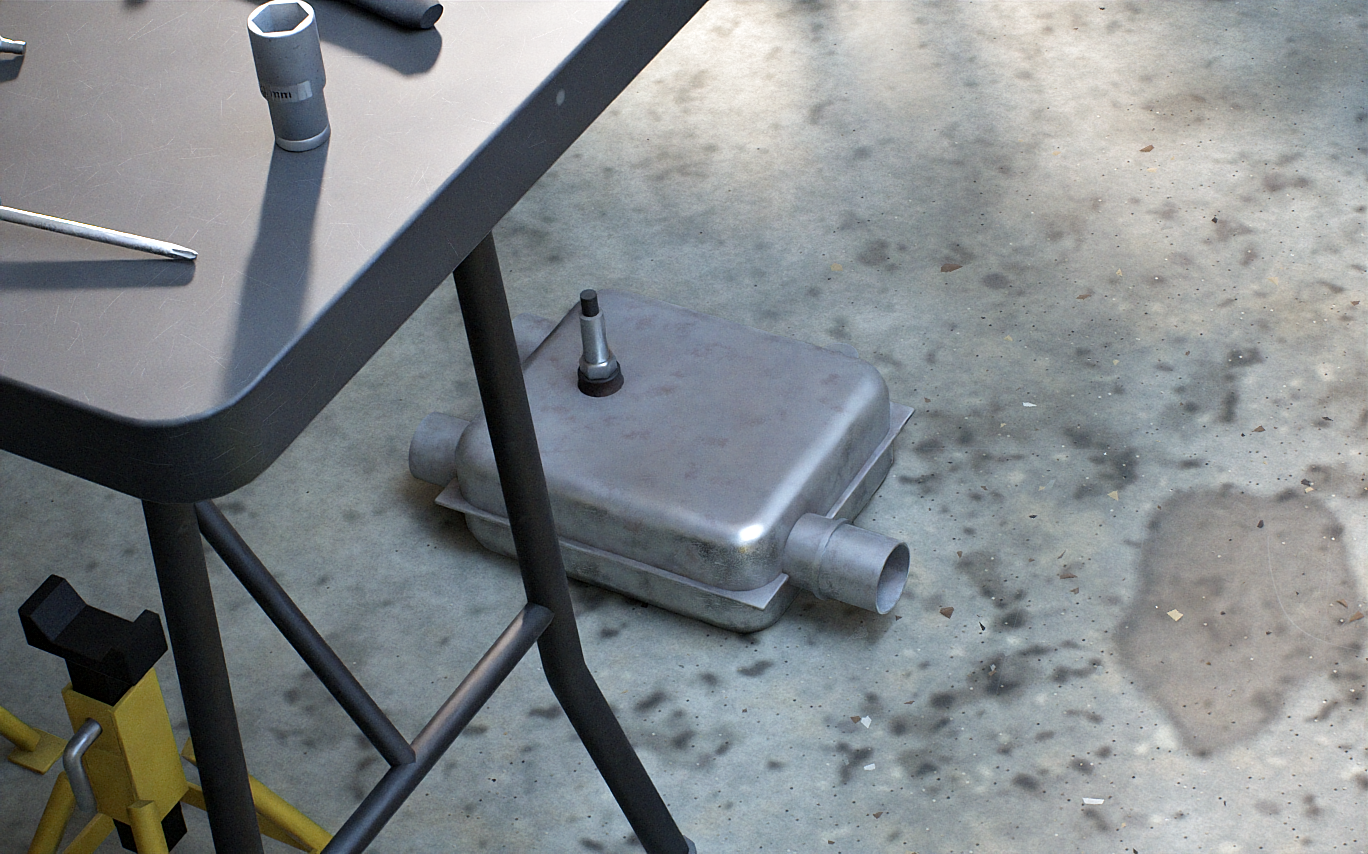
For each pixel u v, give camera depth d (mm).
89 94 1530
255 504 2431
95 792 2018
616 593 2327
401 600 2341
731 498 2248
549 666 1973
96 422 1361
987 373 2467
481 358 1803
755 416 2308
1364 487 2338
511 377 1816
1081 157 2654
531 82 1503
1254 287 2514
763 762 2195
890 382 2469
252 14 1451
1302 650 2225
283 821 2066
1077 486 2367
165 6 1579
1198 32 2770
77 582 2385
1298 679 2205
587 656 2283
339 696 1835
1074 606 2277
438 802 2193
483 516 2327
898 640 2268
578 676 1982
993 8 2821
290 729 2255
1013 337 2495
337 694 1835
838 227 2614
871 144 2691
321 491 2435
